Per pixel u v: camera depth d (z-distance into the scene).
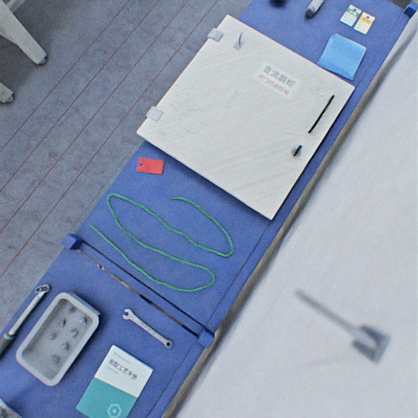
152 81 1.630
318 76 0.810
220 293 0.743
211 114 0.785
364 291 0.301
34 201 1.496
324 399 0.255
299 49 0.879
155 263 0.756
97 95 1.612
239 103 0.792
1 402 0.686
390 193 0.385
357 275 0.334
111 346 0.717
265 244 0.762
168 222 0.776
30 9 1.719
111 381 0.697
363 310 0.282
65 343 0.705
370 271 0.314
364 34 0.890
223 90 0.799
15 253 1.445
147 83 1.627
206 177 0.755
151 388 0.700
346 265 0.376
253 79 0.806
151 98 1.610
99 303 0.736
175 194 0.791
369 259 0.331
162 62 1.653
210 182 0.798
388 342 0.226
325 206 0.656
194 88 0.800
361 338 0.232
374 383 0.214
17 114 1.587
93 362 0.710
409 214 0.311
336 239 0.467
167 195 0.790
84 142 1.559
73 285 0.744
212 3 1.731
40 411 0.688
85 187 1.512
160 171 0.800
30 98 1.606
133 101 1.606
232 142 0.771
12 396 0.693
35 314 0.730
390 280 0.272
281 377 0.353
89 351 0.714
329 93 0.800
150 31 1.691
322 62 0.865
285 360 0.371
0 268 1.431
